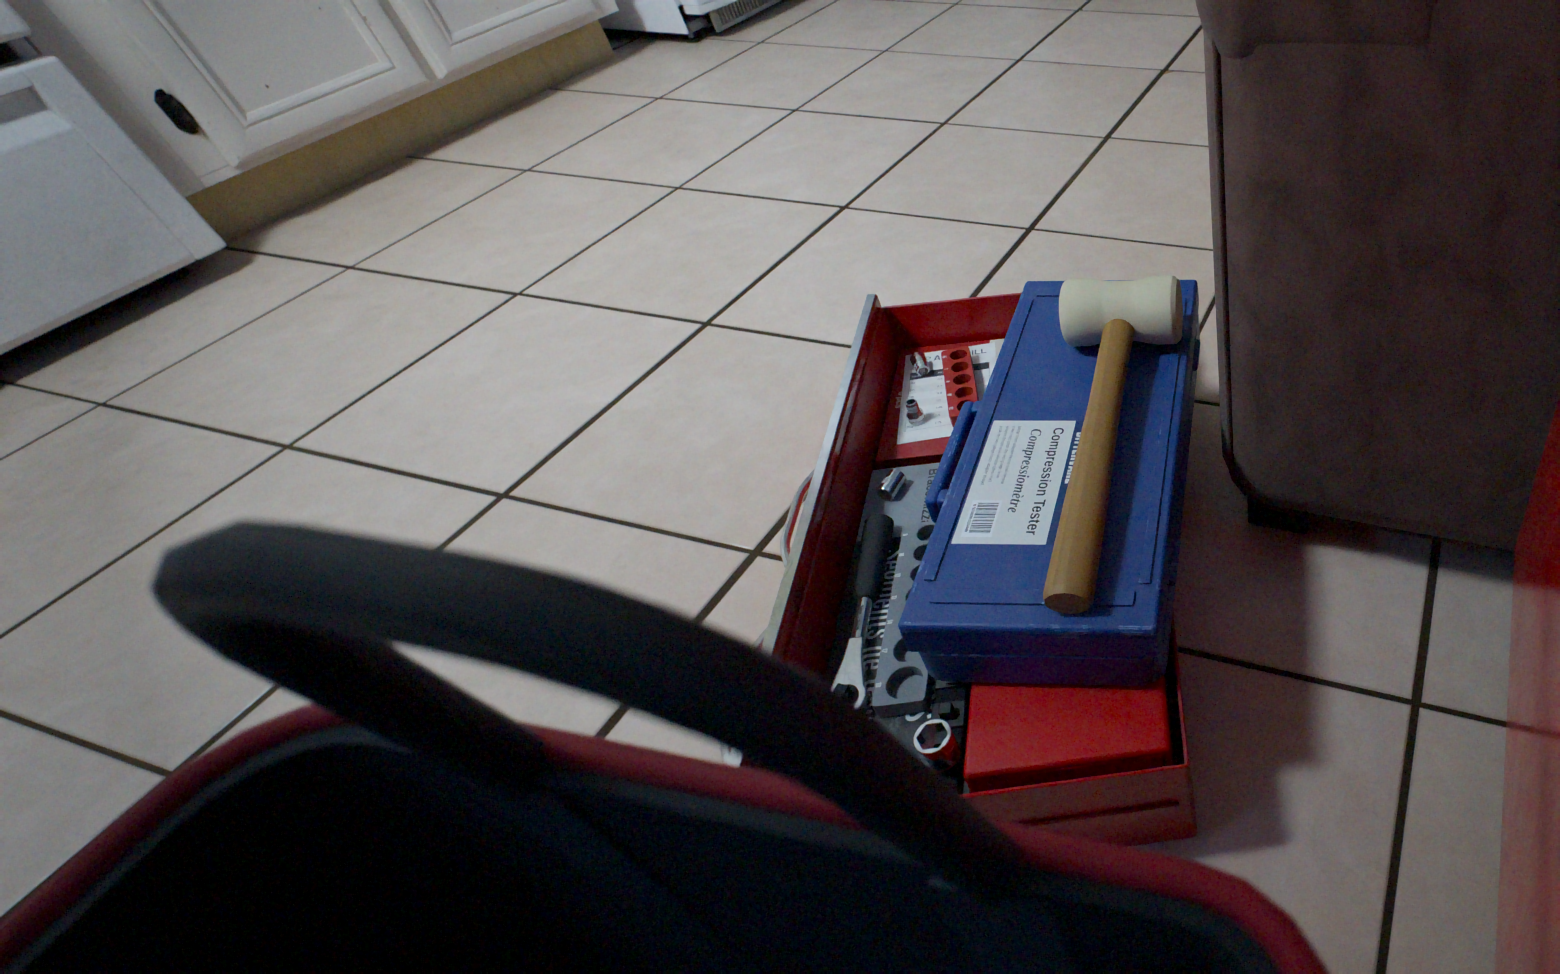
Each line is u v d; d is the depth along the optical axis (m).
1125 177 1.416
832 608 0.734
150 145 1.229
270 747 0.213
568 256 1.301
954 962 0.232
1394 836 0.637
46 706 0.763
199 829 0.204
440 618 0.109
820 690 0.128
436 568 0.112
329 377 1.102
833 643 0.714
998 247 1.270
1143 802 0.593
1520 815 0.455
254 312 1.222
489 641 0.109
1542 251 0.550
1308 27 0.500
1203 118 1.572
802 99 1.715
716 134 1.607
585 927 0.292
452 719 0.180
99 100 1.177
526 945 0.285
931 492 0.711
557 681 0.112
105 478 0.979
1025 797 0.569
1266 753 0.686
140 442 1.023
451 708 0.180
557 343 1.137
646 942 0.298
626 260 1.285
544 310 1.196
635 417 1.020
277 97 1.342
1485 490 0.693
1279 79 0.527
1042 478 0.668
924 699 0.657
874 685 0.665
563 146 1.595
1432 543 0.836
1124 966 0.204
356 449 0.998
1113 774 0.566
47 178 1.107
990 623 0.573
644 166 1.519
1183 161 1.449
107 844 0.194
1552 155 0.508
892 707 0.655
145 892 0.196
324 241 1.366
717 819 0.196
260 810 0.213
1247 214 0.598
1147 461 0.677
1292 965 0.167
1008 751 0.581
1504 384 0.623
